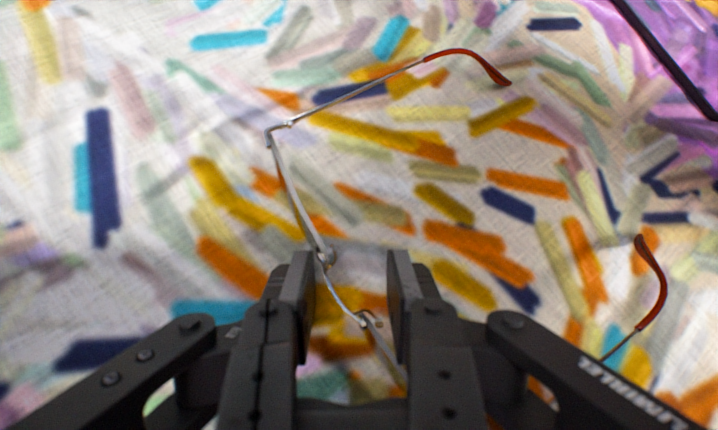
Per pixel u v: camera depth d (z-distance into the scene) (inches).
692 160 8.75
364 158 7.29
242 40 7.83
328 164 7.11
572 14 9.97
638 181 8.24
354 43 8.32
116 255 5.90
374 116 7.69
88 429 2.76
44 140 6.37
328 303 6.17
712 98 9.67
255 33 7.96
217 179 6.63
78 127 6.55
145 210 6.23
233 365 3.00
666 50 10.08
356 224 6.76
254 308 4.10
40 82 6.74
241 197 6.58
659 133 8.89
